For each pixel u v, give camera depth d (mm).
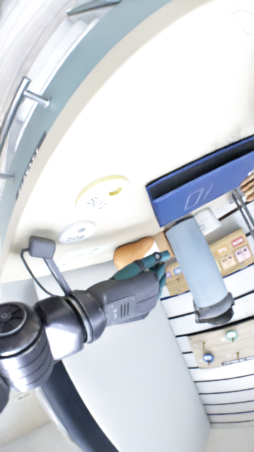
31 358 82
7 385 73
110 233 246
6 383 71
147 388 363
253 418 291
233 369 430
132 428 244
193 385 512
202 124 92
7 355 71
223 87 63
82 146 78
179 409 379
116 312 169
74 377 259
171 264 593
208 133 104
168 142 102
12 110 103
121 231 261
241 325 432
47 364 101
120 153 96
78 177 100
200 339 527
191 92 64
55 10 216
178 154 120
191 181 132
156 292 204
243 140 122
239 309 454
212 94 67
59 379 321
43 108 126
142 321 514
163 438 259
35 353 87
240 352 416
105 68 50
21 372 75
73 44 186
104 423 219
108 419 232
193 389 496
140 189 153
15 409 1055
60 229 159
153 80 54
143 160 112
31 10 172
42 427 1075
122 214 195
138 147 96
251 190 219
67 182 100
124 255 336
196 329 554
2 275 208
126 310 179
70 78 94
